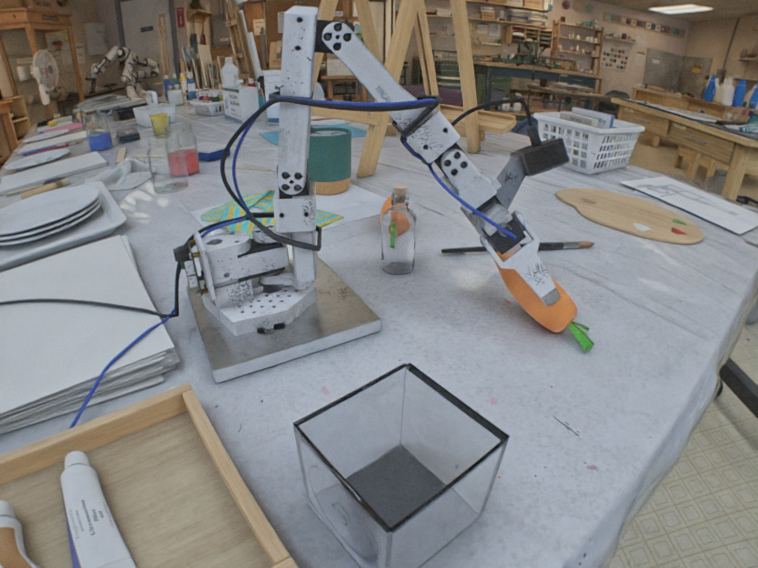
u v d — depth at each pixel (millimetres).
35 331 350
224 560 205
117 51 4239
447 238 584
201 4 5865
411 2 731
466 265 516
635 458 265
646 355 363
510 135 1287
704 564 762
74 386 296
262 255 372
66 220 590
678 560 780
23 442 267
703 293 460
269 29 4979
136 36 5292
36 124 2338
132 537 210
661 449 284
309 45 279
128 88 4544
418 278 488
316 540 226
